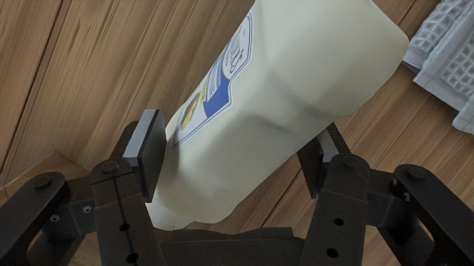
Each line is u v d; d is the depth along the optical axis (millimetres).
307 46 80
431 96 185
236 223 211
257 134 105
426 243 94
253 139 107
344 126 190
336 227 70
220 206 129
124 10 166
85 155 193
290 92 89
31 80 177
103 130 188
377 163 198
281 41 83
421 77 166
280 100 92
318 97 88
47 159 181
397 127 190
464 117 173
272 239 75
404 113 188
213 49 173
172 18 168
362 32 77
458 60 163
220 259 70
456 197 84
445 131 192
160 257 64
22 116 184
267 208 207
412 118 189
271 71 87
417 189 87
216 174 118
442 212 80
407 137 193
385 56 82
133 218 73
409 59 167
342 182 90
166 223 162
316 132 103
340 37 78
